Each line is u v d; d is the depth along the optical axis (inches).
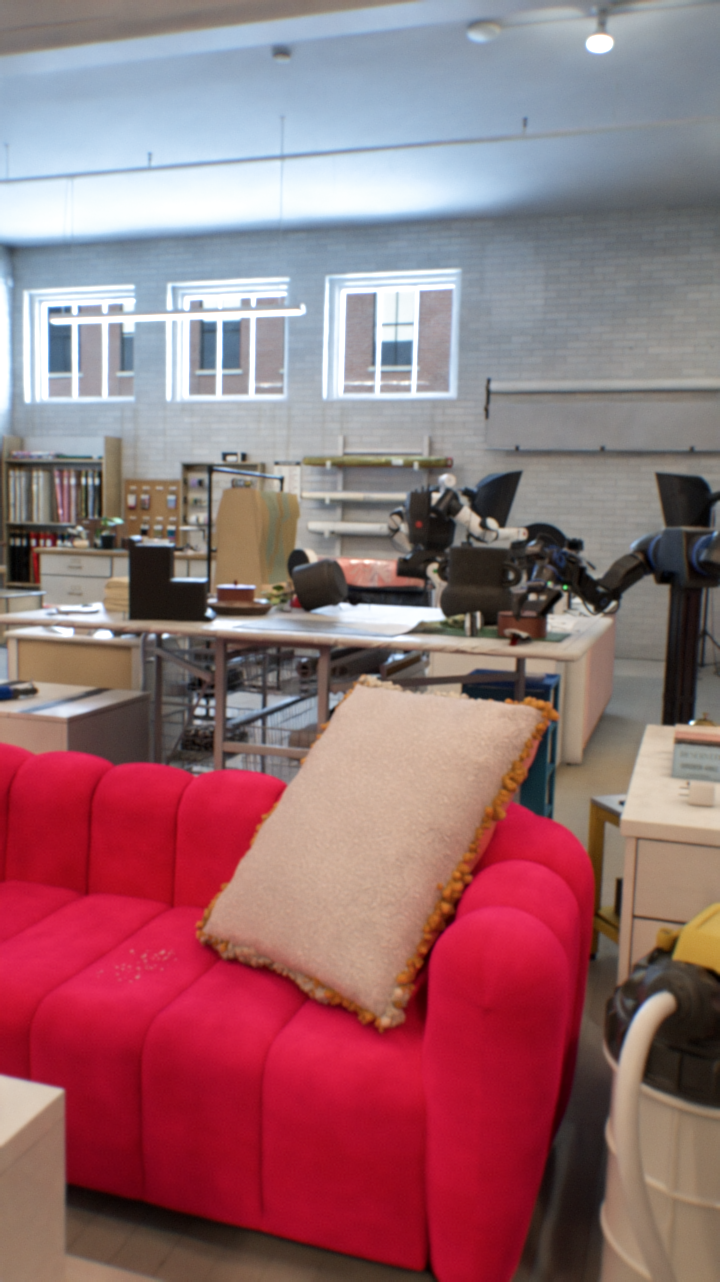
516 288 395.47
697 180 348.82
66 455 453.95
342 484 423.39
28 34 233.42
